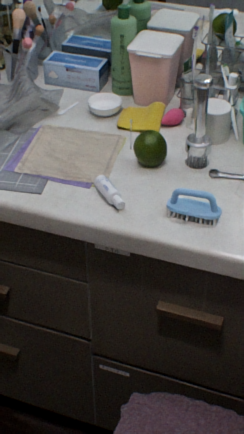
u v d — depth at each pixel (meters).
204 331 1.295
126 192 1.262
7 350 1.566
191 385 1.415
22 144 1.398
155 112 1.457
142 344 1.390
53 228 1.227
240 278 1.133
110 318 1.376
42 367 1.582
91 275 1.316
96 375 1.520
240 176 1.290
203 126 1.274
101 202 1.237
